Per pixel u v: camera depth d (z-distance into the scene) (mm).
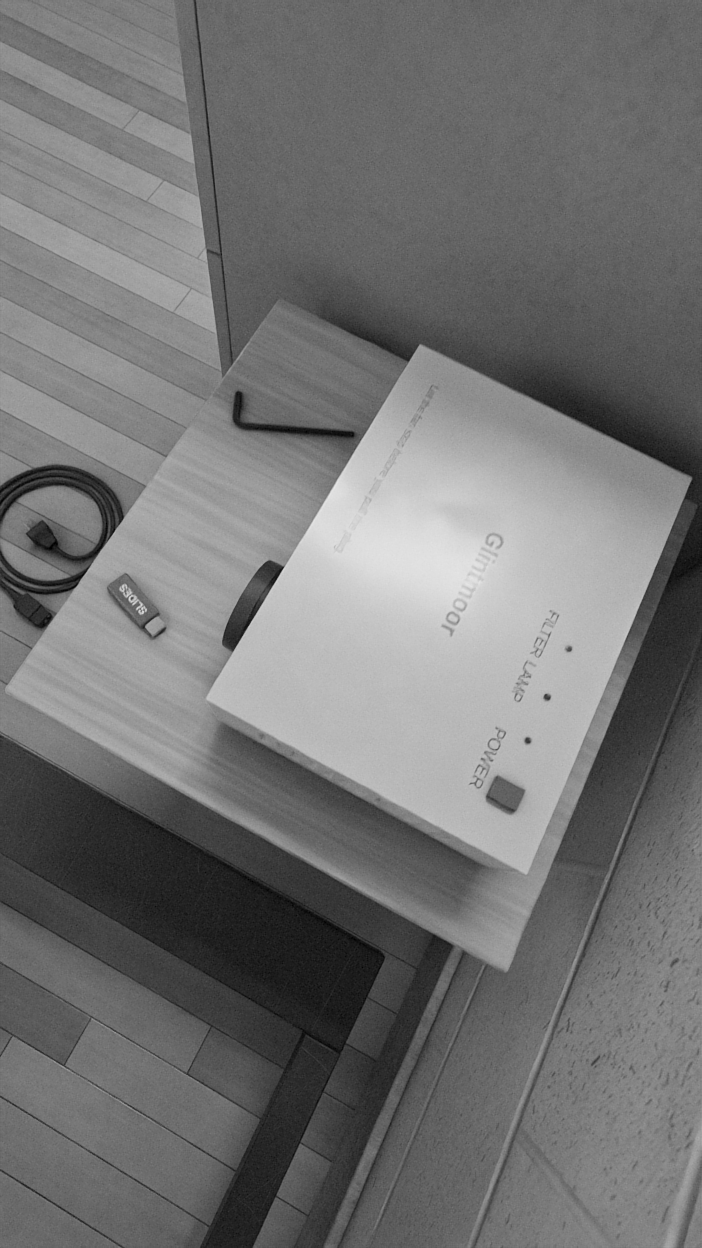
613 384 577
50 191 1216
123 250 1191
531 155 445
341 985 731
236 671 429
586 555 468
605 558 469
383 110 467
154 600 538
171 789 942
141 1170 816
